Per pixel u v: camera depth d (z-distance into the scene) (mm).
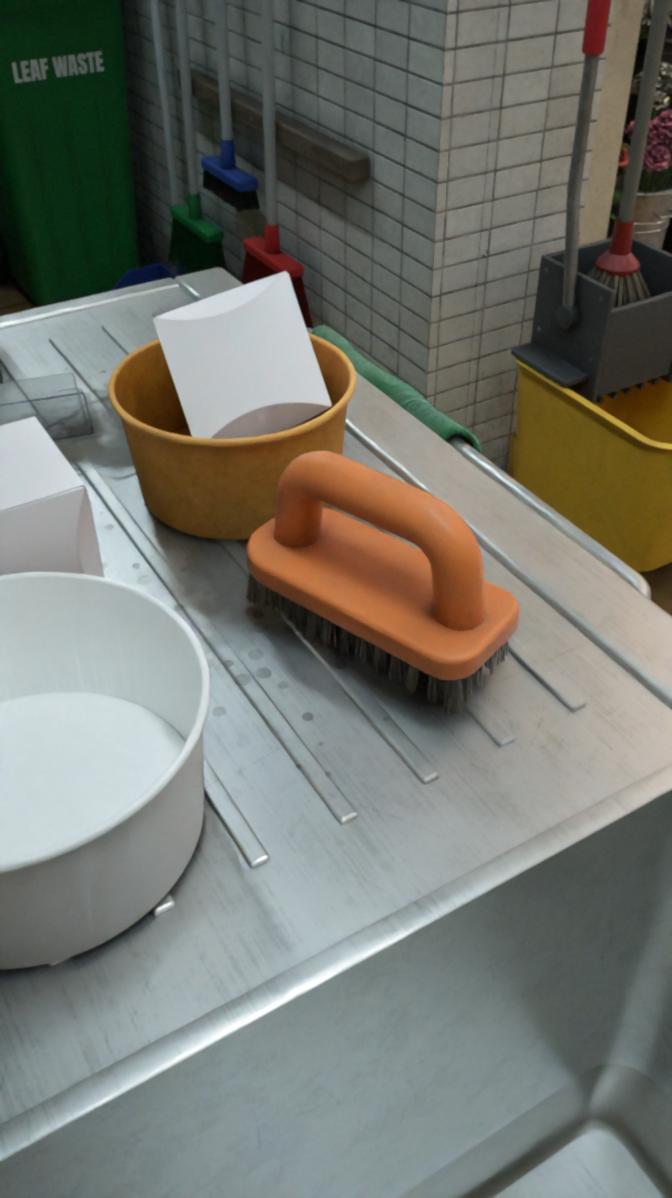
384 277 1956
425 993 453
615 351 1761
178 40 2240
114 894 396
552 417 1833
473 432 2094
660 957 562
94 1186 393
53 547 523
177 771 384
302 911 428
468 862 446
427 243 1797
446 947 440
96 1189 395
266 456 581
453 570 475
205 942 417
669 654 541
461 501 650
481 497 653
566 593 580
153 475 608
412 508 476
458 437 786
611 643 548
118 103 2582
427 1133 543
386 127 1787
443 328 1897
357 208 1957
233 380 585
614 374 1793
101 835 362
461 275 1850
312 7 1861
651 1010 590
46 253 2716
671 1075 599
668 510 1724
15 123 2484
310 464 507
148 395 667
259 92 2136
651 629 556
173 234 2577
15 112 2469
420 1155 555
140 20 2534
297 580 525
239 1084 410
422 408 800
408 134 1739
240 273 2524
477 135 1703
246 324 583
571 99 1761
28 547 516
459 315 1900
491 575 599
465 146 1702
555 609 575
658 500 1704
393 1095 494
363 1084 470
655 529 1748
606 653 548
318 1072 440
